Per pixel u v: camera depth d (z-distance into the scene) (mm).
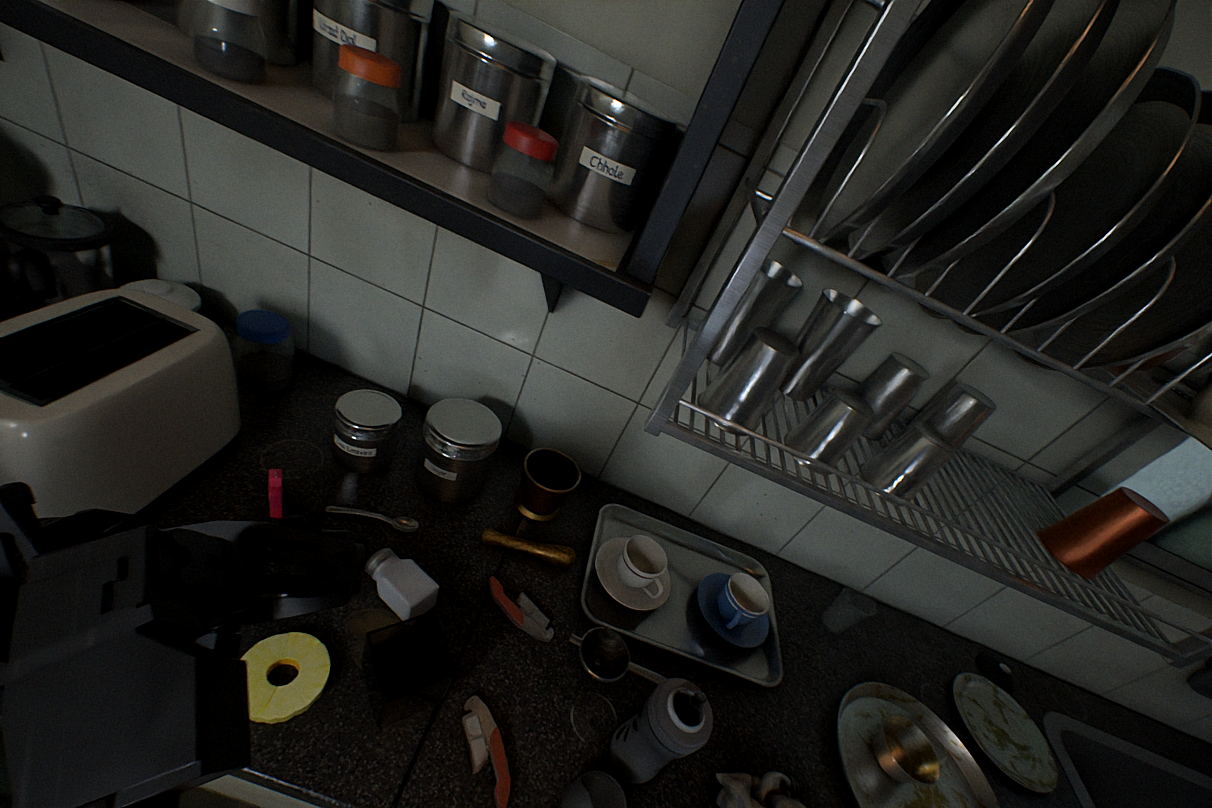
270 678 545
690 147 430
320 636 594
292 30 571
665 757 546
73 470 507
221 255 845
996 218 372
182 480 654
